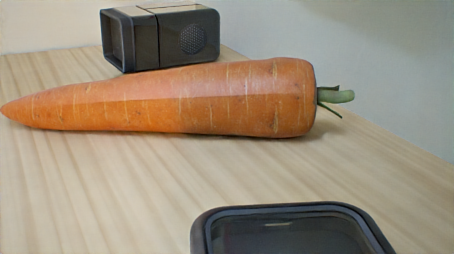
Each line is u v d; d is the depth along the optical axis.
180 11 0.528
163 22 0.515
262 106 0.343
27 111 0.372
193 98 0.349
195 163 0.338
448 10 0.323
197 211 0.284
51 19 0.634
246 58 0.583
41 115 0.370
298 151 0.356
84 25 0.655
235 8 0.598
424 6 0.340
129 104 0.355
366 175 0.324
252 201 0.294
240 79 0.346
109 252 0.249
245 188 0.308
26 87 0.481
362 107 0.416
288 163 0.339
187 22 0.528
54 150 0.355
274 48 0.531
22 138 0.373
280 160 0.343
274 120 0.347
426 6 0.339
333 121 0.408
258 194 0.301
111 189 0.306
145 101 0.353
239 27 0.597
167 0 0.690
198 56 0.549
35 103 0.370
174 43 0.529
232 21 0.611
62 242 0.256
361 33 0.403
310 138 0.377
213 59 0.563
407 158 0.347
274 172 0.327
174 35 0.526
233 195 0.300
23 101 0.374
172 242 0.257
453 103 0.332
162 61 0.529
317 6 0.450
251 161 0.341
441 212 0.285
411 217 0.280
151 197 0.297
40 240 0.258
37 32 0.633
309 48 0.472
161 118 0.357
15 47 0.628
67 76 0.514
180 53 0.537
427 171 0.330
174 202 0.292
